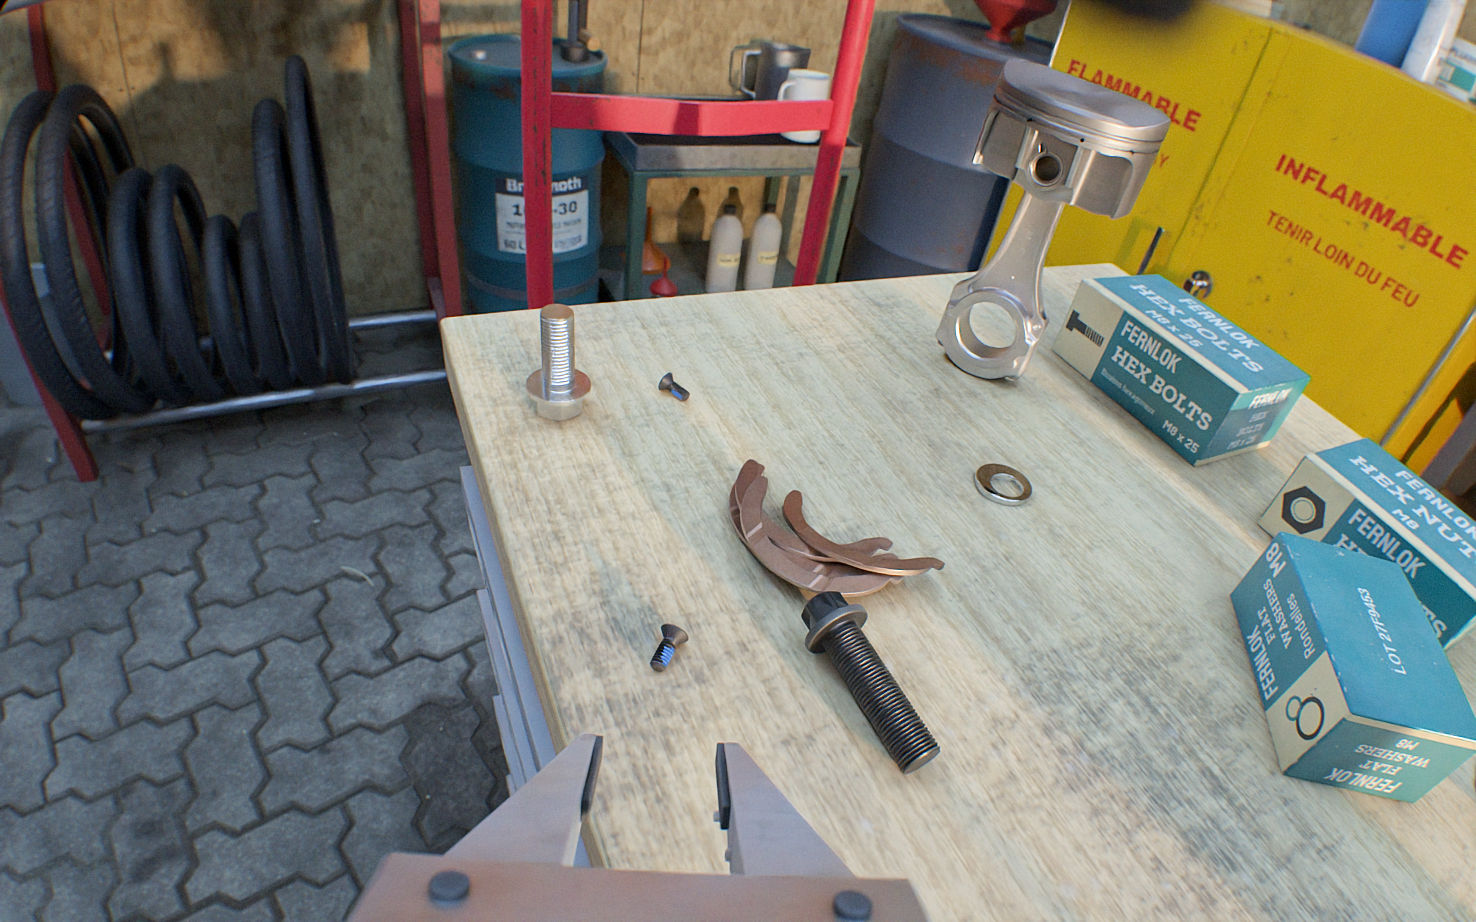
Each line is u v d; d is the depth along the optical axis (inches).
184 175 56.30
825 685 11.15
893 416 16.83
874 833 9.53
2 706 41.95
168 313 51.14
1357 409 50.27
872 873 9.13
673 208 90.32
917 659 11.77
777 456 15.12
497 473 13.54
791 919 4.32
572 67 64.04
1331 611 11.37
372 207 75.23
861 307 20.65
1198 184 58.09
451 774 45.15
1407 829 10.40
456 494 63.24
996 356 18.18
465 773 45.36
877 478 15.06
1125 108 13.84
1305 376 16.97
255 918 36.77
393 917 3.90
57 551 51.70
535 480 13.55
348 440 66.21
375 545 57.75
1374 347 48.45
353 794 43.28
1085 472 16.31
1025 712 11.30
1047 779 10.47
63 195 43.54
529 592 11.64
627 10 73.73
